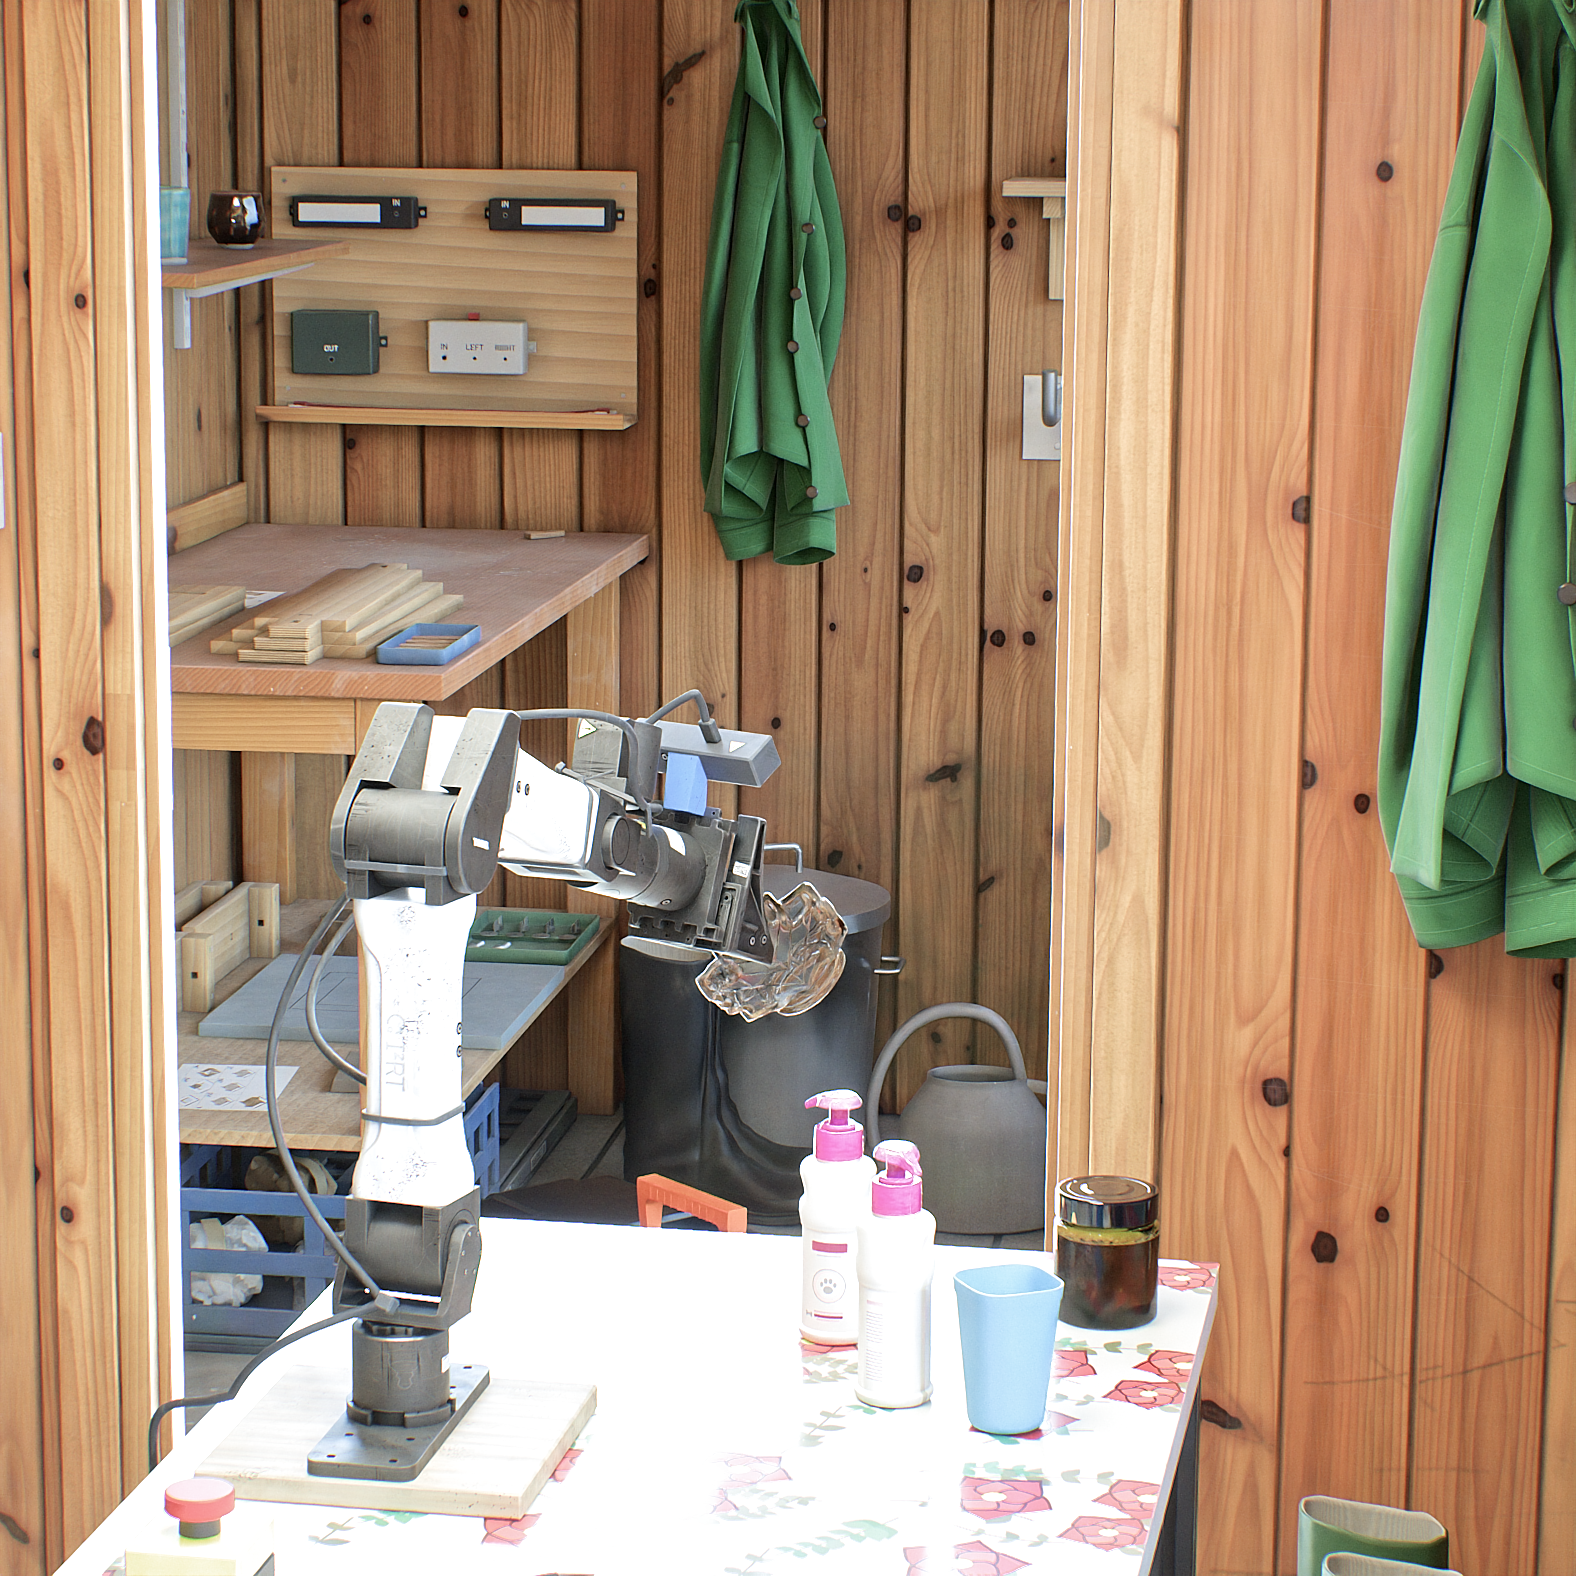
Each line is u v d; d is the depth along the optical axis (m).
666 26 5.836
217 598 5.063
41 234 3.541
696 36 5.832
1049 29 5.756
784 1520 2.512
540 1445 2.588
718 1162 5.544
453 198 5.913
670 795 2.946
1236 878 3.501
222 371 5.948
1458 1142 3.515
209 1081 5.075
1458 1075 3.504
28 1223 3.727
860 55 5.803
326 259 5.957
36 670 3.628
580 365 5.930
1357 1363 3.564
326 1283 5.008
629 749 2.866
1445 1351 3.551
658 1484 2.571
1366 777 3.468
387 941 2.564
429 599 5.150
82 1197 3.701
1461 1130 3.512
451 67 5.893
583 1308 2.918
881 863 6.016
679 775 2.942
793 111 5.704
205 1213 5.416
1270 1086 3.530
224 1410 2.709
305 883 6.155
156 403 3.610
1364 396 3.409
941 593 5.928
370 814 2.559
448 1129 2.598
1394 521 3.300
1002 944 6.011
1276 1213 3.551
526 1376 2.772
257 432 6.036
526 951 5.703
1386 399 3.407
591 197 5.882
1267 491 3.436
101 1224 3.703
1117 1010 3.525
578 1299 2.938
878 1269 2.695
